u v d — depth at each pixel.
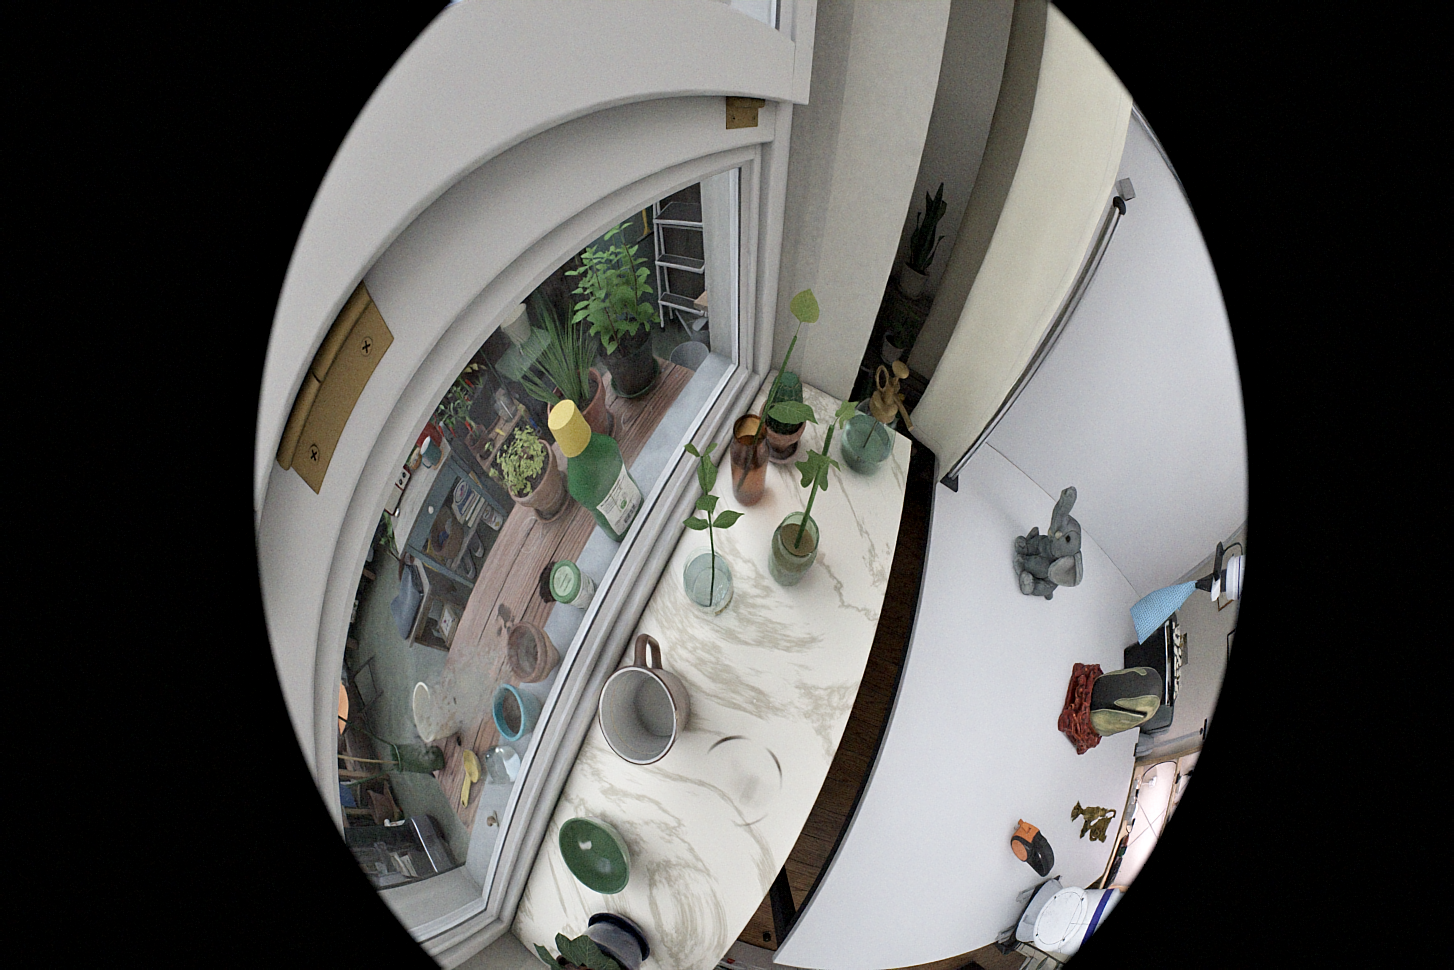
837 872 0.305
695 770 0.270
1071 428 0.477
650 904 0.174
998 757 0.364
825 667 0.328
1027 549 0.537
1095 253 0.132
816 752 0.283
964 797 0.340
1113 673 0.244
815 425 0.479
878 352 1.219
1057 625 0.477
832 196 0.269
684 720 0.255
